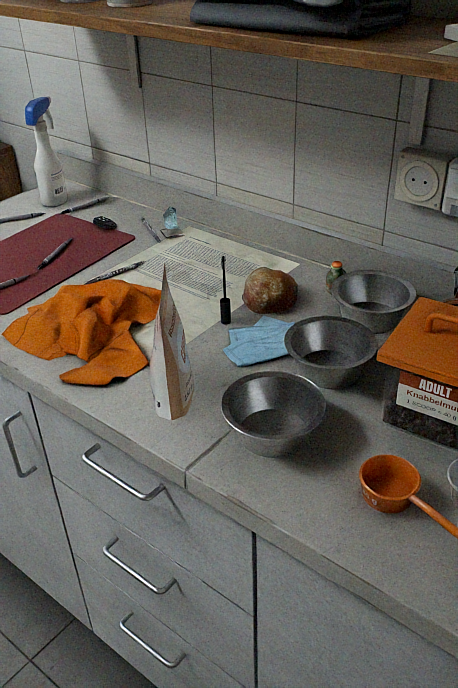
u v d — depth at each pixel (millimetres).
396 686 831
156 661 1360
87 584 1407
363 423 939
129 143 1536
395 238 1204
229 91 1284
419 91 1039
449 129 1047
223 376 1035
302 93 1184
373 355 977
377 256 1223
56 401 1023
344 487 843
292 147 1253
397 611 722
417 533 782
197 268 1319
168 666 1219
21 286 1274
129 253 1380
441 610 701
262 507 820
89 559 1325
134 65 1397
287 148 1261
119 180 1591
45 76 1614
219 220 1440
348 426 935
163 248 1393
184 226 1478
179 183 1494
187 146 1424
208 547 976
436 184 1069
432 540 773
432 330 894
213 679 1209
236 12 929
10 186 1881
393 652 800
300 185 1283
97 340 1098
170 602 1166
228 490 844
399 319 1125
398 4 927
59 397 1009
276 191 1328
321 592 838
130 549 1167
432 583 727
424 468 866
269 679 1057
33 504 1383
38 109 1471
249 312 1183
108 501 1128
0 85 1748
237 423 869
